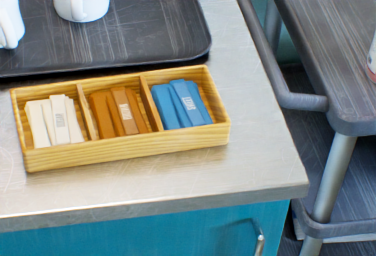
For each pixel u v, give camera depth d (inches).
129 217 45.23
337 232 62.40
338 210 63.68
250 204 47.71
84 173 45.36
